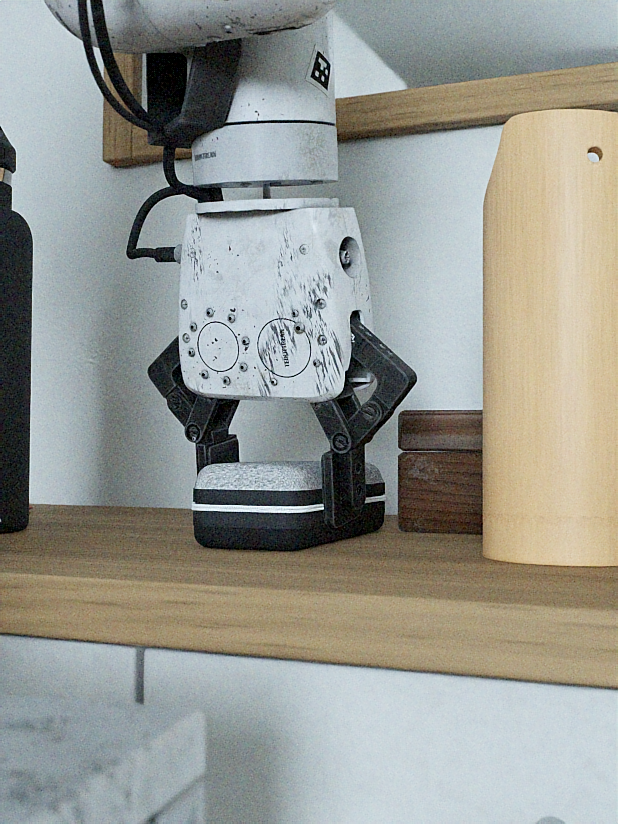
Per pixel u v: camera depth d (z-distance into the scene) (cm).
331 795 39.9
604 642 34.8
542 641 35.5
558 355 48.1
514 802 37.3
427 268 84.5
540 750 37.0
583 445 47.7
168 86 55.9
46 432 98.1
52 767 21.2
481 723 37.9
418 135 85.2
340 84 86.7
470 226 83.3
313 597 38.8
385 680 39.3
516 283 49.3
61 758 21.8
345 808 39.7
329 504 55.7
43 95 99.6
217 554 52.2
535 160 48.9
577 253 48.1
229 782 41.6
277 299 54.3
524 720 37.3
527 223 49.0
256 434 89.8
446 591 39.2
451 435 65.8
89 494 96.1
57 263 98.3
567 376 47.9
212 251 55.7
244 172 52.7
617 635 34.6
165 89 55.8
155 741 23.2
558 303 48.2
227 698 41.8
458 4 83.1
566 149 48.3
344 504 56.2
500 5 81.8
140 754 22.3
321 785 40.1
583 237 48.1
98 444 95.9
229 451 60.7
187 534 64.1
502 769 37.5
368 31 85.9
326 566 47.2
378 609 37.8
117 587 42.0
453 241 83.8
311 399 55.0
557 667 35.3
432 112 82.5
